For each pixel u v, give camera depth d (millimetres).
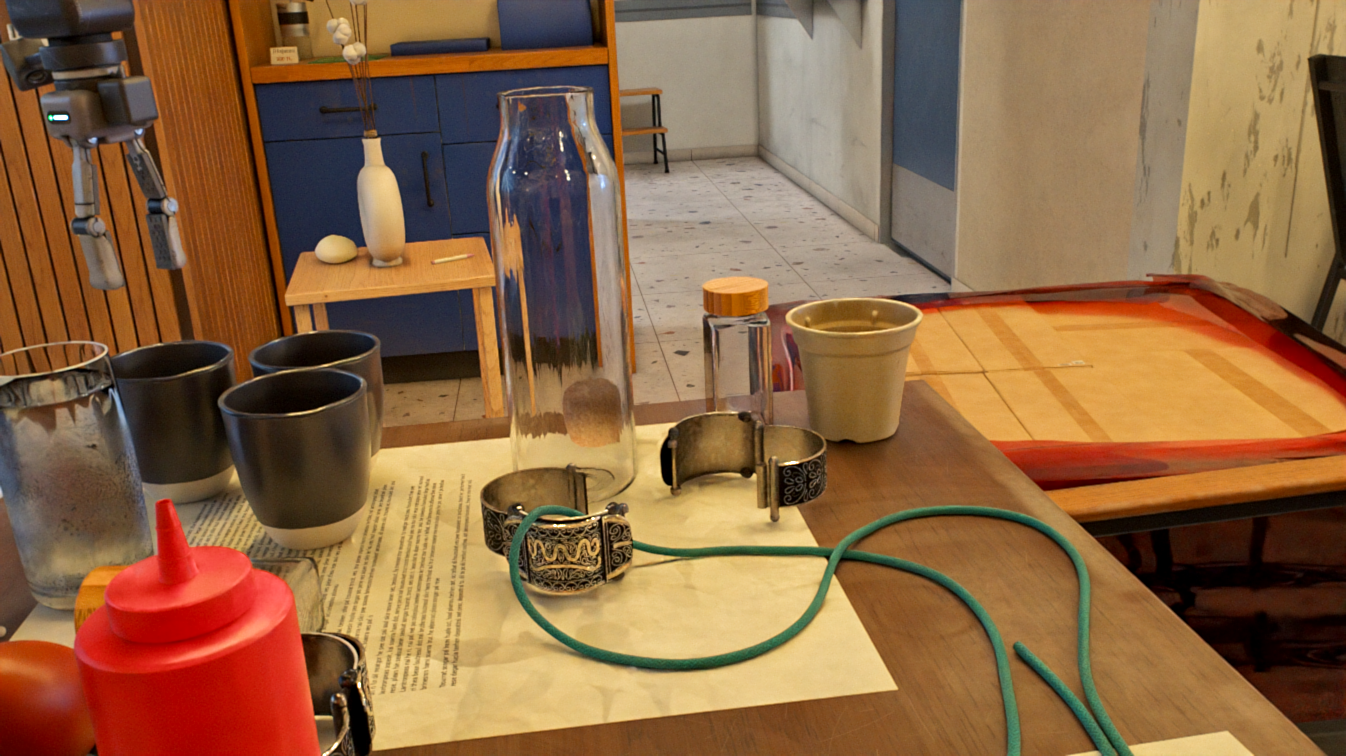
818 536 693
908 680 548
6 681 469
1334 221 2488
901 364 813
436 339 3315
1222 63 2438
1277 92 2470
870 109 4818
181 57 2579
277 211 3158
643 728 523
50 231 2457
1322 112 2402
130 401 742
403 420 3113
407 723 536
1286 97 2475
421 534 722
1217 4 2398
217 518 760
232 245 2856
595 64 3141
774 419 879
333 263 2353
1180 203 2526
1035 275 3304
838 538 689
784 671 560
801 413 888
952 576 639
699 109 7254
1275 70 2454
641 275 4522
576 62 3097
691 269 4574
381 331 3292
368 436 709
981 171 3648
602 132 3180
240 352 2846
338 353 824
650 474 792
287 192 3145
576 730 525
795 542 686
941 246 4195
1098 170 2880
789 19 6204
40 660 483
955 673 552
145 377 806
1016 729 501
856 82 4997
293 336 813
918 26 4260
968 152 3747
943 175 4118
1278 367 1672
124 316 2528
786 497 708
